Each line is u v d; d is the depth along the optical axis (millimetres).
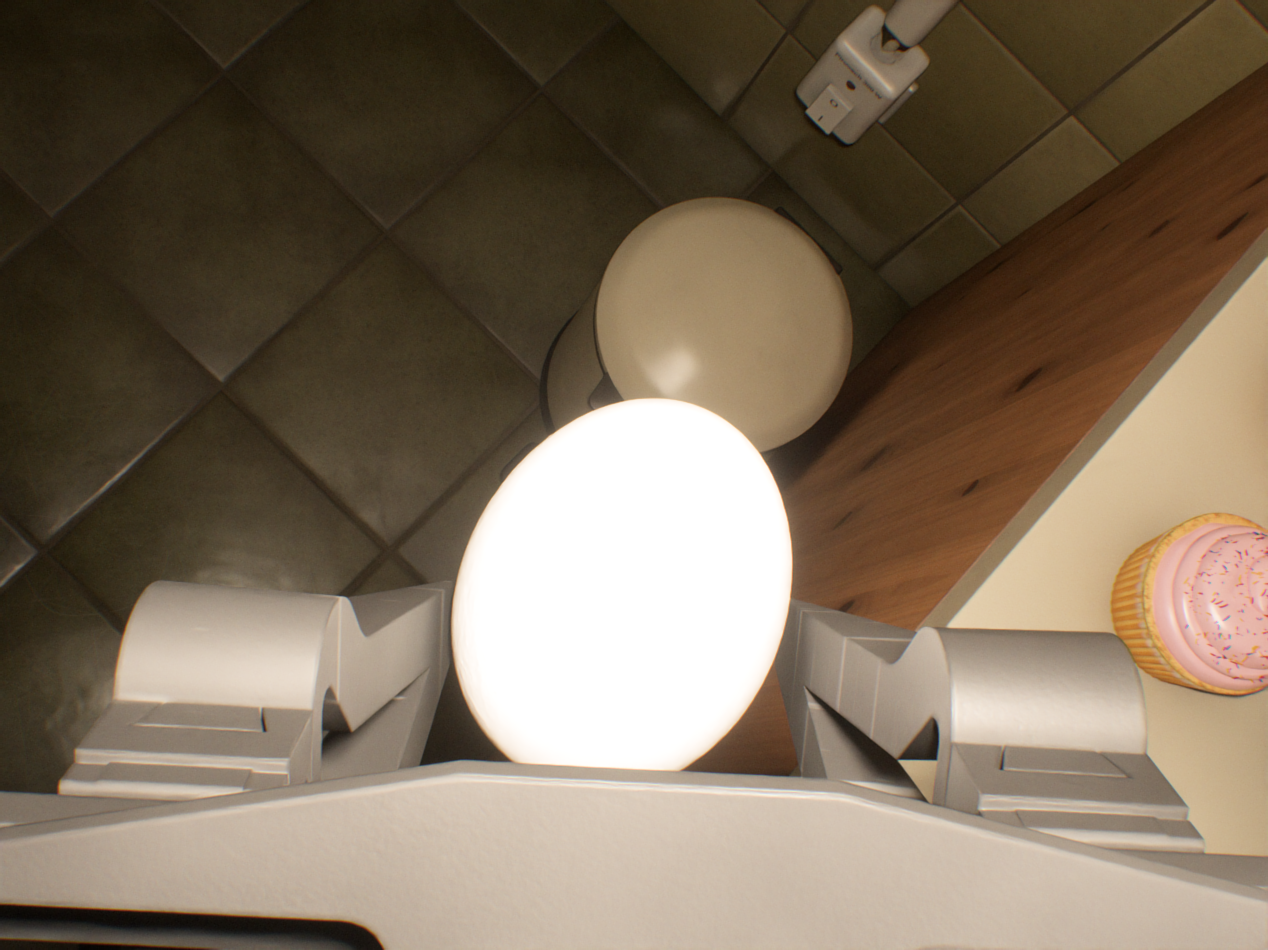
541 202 1527
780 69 1433
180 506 1418
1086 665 165
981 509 681
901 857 123
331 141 1496
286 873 123
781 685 235
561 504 208
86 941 140
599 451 210
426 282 1493
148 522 1411
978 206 1369
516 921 124
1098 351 742
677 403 218
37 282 1424
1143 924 124
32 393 1409
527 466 217
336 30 1513
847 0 1287
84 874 123
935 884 123
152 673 161
